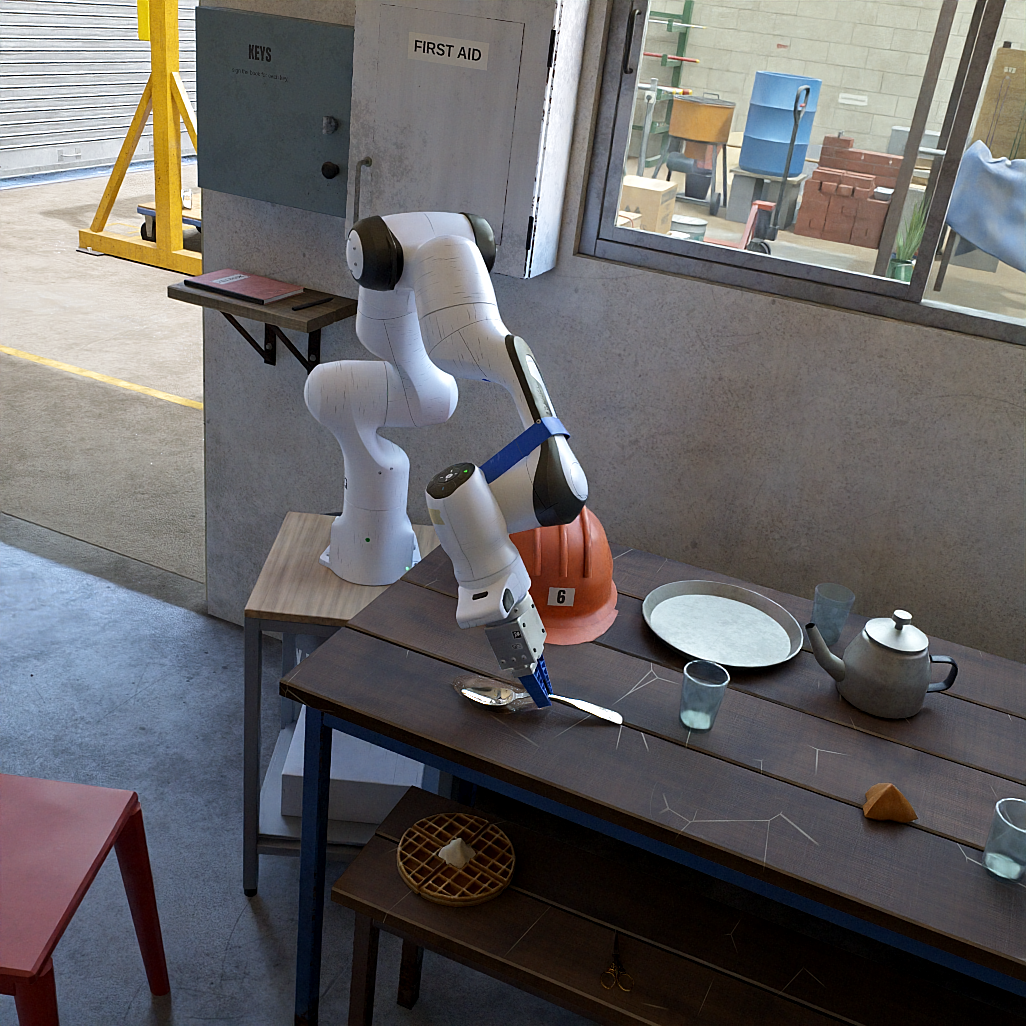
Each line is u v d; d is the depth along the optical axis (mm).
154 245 6011
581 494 1400
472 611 1342
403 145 2045
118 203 7358
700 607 1772
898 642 1523
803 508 2155
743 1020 1419
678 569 1891
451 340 1431
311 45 2119
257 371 2581
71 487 3522
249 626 1810
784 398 2090
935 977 2089
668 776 1379
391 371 1784
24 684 2580
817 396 2063
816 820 1335
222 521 2801
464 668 1552
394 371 1767
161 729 2489
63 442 3825
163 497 3532
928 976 2089
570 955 1483
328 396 1756
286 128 2207
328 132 2147
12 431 3859
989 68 10936
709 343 2111
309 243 2396
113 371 4504
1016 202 4900
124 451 3815
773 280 2048
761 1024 1417
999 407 1939
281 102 2190
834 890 1232
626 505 2312
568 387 2267
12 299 5216
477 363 1425
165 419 4112
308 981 1720
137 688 2616
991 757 1495
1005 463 1969
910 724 1545
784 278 2039
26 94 7348
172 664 2719
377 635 1598
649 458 2251
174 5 5451
